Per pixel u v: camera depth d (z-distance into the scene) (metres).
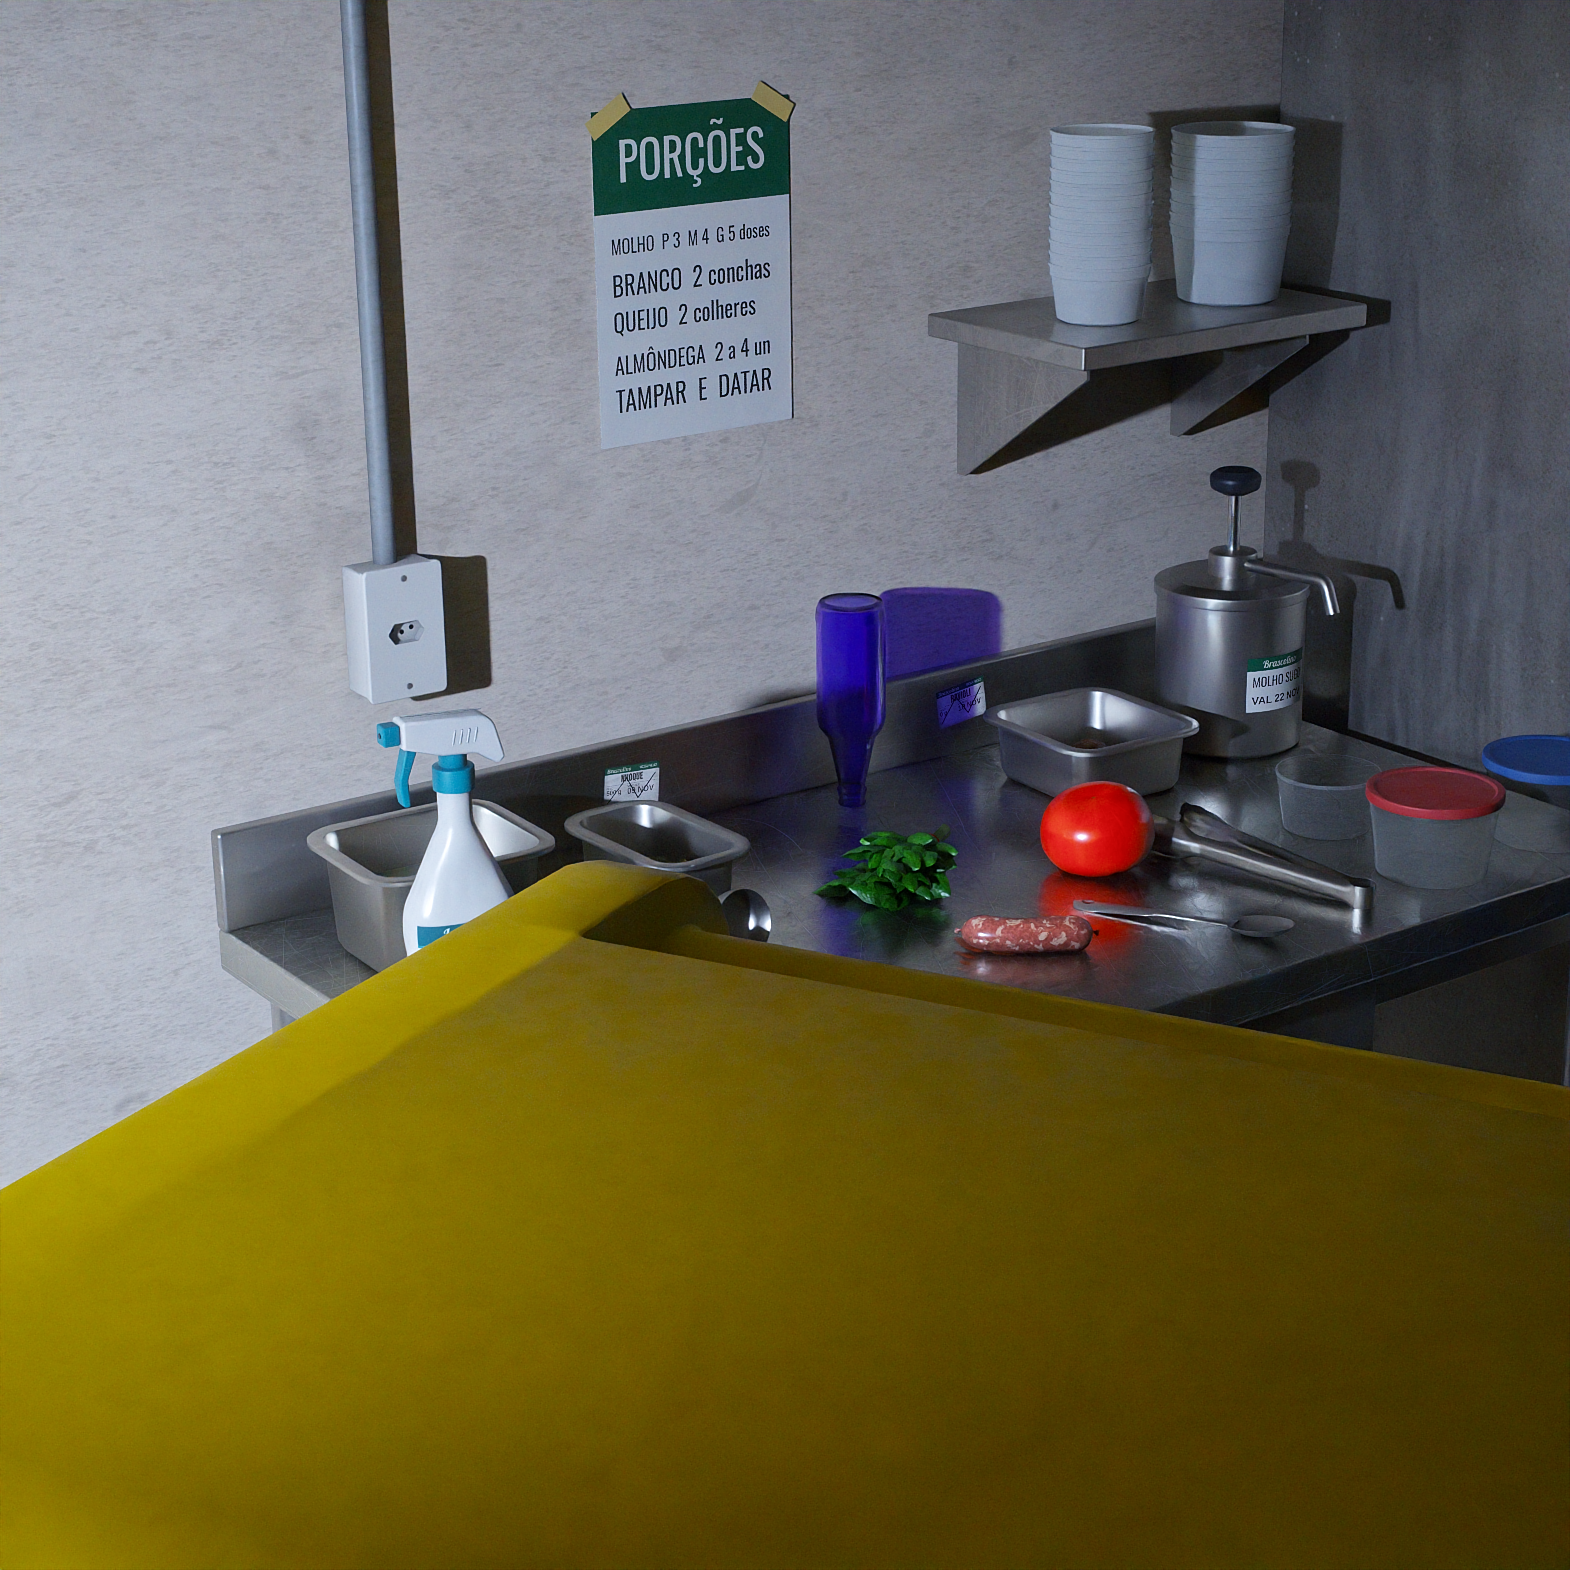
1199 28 3.036
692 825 2.683
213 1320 1.061
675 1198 1.152
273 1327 1.056
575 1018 1.321
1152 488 3.160
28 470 2.437
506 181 2.623
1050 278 3.006
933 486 2.988
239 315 2.509
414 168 2.568
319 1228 1.129
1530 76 2.797
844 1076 1.261
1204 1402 1.004
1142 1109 1.228
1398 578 3.059
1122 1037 1.301
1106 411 3.095
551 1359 1.033
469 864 2.377
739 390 2.820
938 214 2.905
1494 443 2.921
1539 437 2.874
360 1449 0.977
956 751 3.060
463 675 2.726
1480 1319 1.058
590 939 1.413
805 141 2.794
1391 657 3.089
